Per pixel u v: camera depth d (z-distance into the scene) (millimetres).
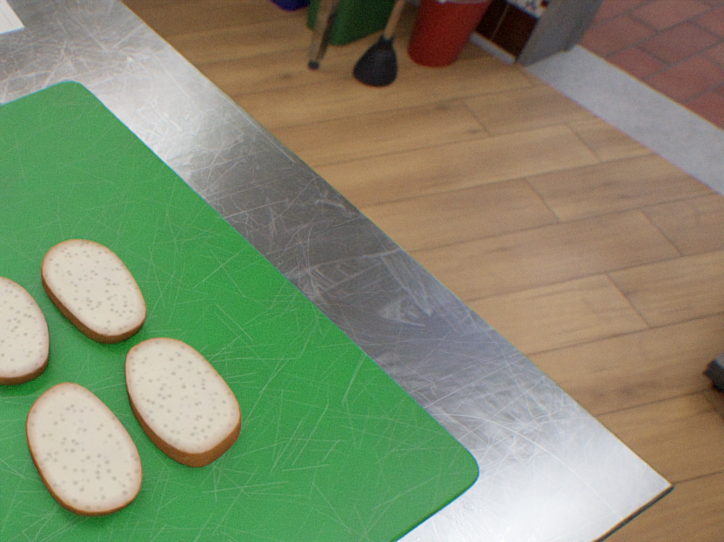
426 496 350
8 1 620
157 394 370
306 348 400
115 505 336
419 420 374
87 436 357
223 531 341
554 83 1999
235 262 435
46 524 344
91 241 446
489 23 2057
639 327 1531
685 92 1972
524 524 354
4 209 462
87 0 619
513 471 370
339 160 1832
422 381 401
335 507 347
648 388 1446
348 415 376
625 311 1555
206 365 380
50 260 422
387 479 355
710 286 1591
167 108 537
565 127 1895
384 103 1958
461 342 416
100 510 335
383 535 339
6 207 463
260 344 401
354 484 354
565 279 1607
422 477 356
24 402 382
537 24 1951
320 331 406
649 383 1453
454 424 386
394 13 1859
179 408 365
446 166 1816
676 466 1351
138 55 574
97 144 497
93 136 501
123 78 558
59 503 348
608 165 1812
